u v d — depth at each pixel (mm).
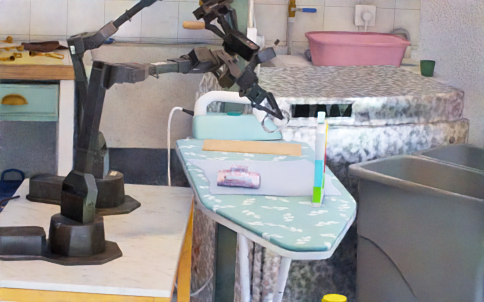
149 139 5327
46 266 3165
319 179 3389
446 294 3763
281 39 5915
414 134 4517
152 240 3405
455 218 3706
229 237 4358
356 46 5420
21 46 5476
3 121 5856
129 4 5800
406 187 3792
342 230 3241
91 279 3091
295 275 4487
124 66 3210
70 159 5318
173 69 3348
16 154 5896
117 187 3644
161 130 5325
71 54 3589
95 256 3227
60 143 5299
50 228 3246
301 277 4493
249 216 3296
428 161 4048
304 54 5954
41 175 3754
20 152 5896
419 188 3760
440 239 3750
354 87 4607
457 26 6012
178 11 5833
